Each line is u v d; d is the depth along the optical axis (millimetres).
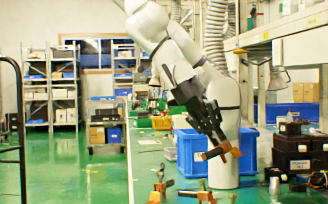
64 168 6509
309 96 8825
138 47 11136
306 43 1359
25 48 10943
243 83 2182
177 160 1820
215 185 1491
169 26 1462
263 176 1666
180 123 2381
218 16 2086
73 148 8405
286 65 1532
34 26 12117
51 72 12205
